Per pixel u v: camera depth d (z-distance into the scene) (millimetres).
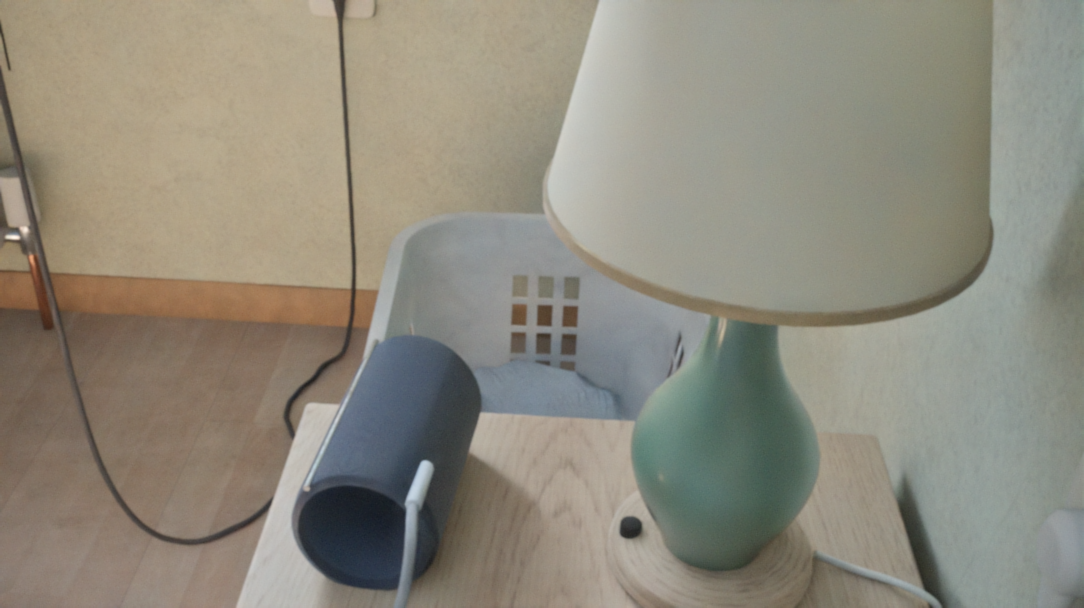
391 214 1699
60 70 1602
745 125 461
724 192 472
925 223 483
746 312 483
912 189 474
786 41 447
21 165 1111
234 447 1542
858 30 444
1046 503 568
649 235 493
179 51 1580
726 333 597
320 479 633
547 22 1536
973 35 470
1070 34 569
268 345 1739
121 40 1575
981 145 499
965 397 688
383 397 684
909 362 802
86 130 1648
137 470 1497
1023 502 595
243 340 1747
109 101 1623
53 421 1573
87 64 1596
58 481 1475
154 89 1611
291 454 766
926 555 743
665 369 1510
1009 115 643
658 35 472
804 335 1151
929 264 492
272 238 1729
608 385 1616
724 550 638
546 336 1782
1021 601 591
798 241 472
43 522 1413
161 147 1657
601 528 718
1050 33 594
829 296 481
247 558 1376
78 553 1373
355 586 669
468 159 1647
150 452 1528
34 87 1617
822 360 1066
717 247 480
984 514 648
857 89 452
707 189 474
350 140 1639
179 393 1634
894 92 455
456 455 690
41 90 1619
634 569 666
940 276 498
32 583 1331
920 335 780
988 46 488
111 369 1675
